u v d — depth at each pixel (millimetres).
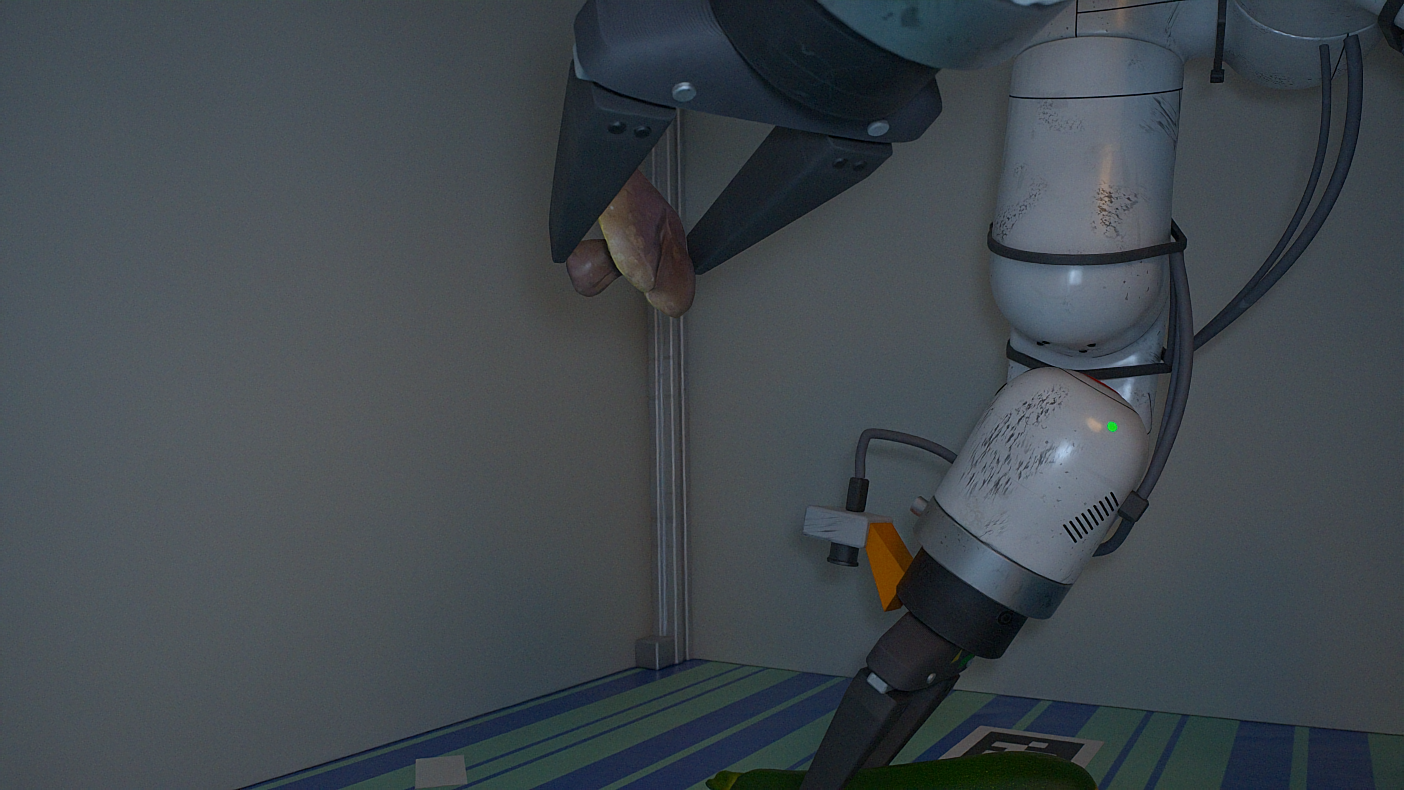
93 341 523
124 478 535
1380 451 643
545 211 844
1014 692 778
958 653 458
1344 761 585
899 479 841
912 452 835
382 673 678
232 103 600
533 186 833
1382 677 637
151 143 555
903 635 442
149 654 541
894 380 847
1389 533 638
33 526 493
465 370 758
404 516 701
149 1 555
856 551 501
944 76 830
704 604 949
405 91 718
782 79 207
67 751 500
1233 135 702
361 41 685
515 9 822
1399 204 641
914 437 515
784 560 901
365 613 668
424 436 721
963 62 188
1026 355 497
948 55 185
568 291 866
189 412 569
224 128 594
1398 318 640
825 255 889
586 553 870
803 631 887
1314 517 664
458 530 744
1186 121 720
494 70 798
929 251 833
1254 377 689
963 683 802
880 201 860
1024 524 419
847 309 874
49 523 500
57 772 495
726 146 953
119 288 537
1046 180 421
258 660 598
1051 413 418
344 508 658
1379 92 649
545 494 829
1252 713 681
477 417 767
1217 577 698
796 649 891
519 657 793
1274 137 686
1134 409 432
